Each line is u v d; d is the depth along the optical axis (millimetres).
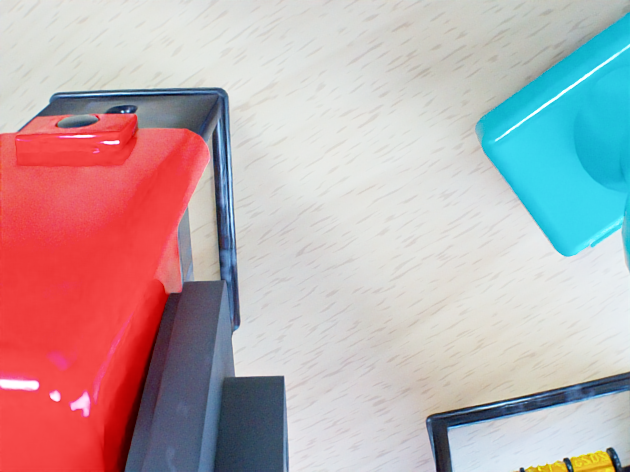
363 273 164
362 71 145
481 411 178
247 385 91
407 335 171
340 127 150
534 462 187
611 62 125
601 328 168
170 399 76
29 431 65
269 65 145
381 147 152
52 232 87
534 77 144
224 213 156
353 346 172
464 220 158
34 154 111
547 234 141
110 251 84
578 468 161
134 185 100
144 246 88
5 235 87
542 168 134
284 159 154
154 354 85
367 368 175
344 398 179
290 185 156
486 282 164
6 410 65
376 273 164
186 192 106
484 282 164
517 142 132
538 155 133
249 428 84
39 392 64
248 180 156
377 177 155
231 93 148
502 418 177
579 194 136
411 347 172
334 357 174
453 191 155
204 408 75
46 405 65
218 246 159
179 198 103
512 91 145
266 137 152
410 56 143
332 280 165
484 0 138
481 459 186
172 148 112
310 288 166
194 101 143
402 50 143
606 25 138
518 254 161
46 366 65
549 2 137
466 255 161
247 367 176
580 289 164
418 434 183
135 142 114
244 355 175
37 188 99
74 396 65
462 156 152
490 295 166
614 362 172
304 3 140
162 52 144
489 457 186
